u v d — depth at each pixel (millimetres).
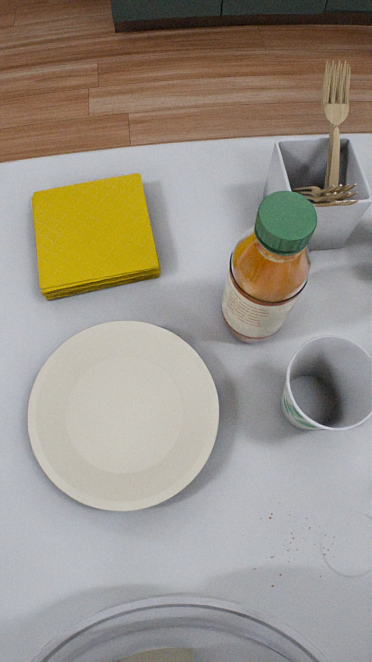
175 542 412
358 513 423
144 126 1533
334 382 447
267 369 473
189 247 521
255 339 463
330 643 380
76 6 1789
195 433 430
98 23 1743
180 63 1653
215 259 516
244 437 448
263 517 421
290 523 420
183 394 449
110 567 403
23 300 495
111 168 559
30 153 1489
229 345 481
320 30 1752
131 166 561
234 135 1525
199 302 497
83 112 1556
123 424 440
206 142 577
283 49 1697
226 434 449
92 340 457
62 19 1755
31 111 1559
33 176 555
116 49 1681
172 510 423
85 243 491
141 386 454
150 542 412
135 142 1507
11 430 446
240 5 1583
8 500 422
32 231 526
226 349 479
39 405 432
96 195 513
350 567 405
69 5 1792
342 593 396
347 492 430
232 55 1675
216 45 1696
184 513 422
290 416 424
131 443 434
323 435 449
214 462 439
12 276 505
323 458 441
